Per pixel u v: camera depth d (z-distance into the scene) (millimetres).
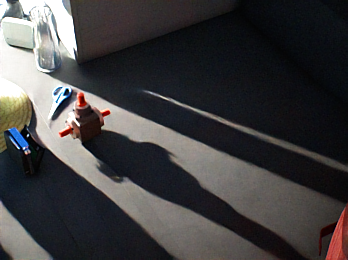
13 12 2473
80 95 1989
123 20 2304
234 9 2496
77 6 2194
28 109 2162
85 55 2314
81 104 2003
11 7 2471
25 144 1933
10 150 1996
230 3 2472
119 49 2364
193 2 2393
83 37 2270
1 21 2478
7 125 2094
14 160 2002
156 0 2319
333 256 1238
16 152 1940
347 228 1211
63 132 2025
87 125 2023
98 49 2324
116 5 2258
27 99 2201
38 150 1966
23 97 2200
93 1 2210
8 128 2088
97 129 2054
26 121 2126
